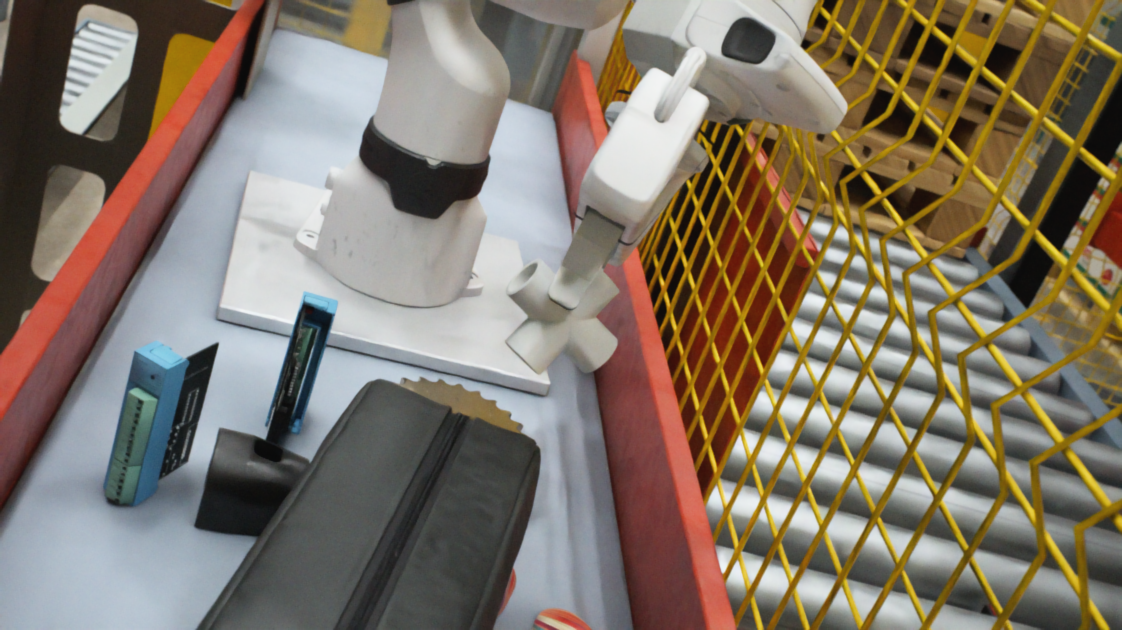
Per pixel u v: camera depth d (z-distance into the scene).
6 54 1.505
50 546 0.781
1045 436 2.007
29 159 1.694
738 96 0.695
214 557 0.822
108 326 1.018
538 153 1.741
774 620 0.873
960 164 2.603
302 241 1.204
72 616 0.738
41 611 0.733
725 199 1.480
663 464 0.957
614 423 1.122
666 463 0.950
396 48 1.122
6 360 0.776
